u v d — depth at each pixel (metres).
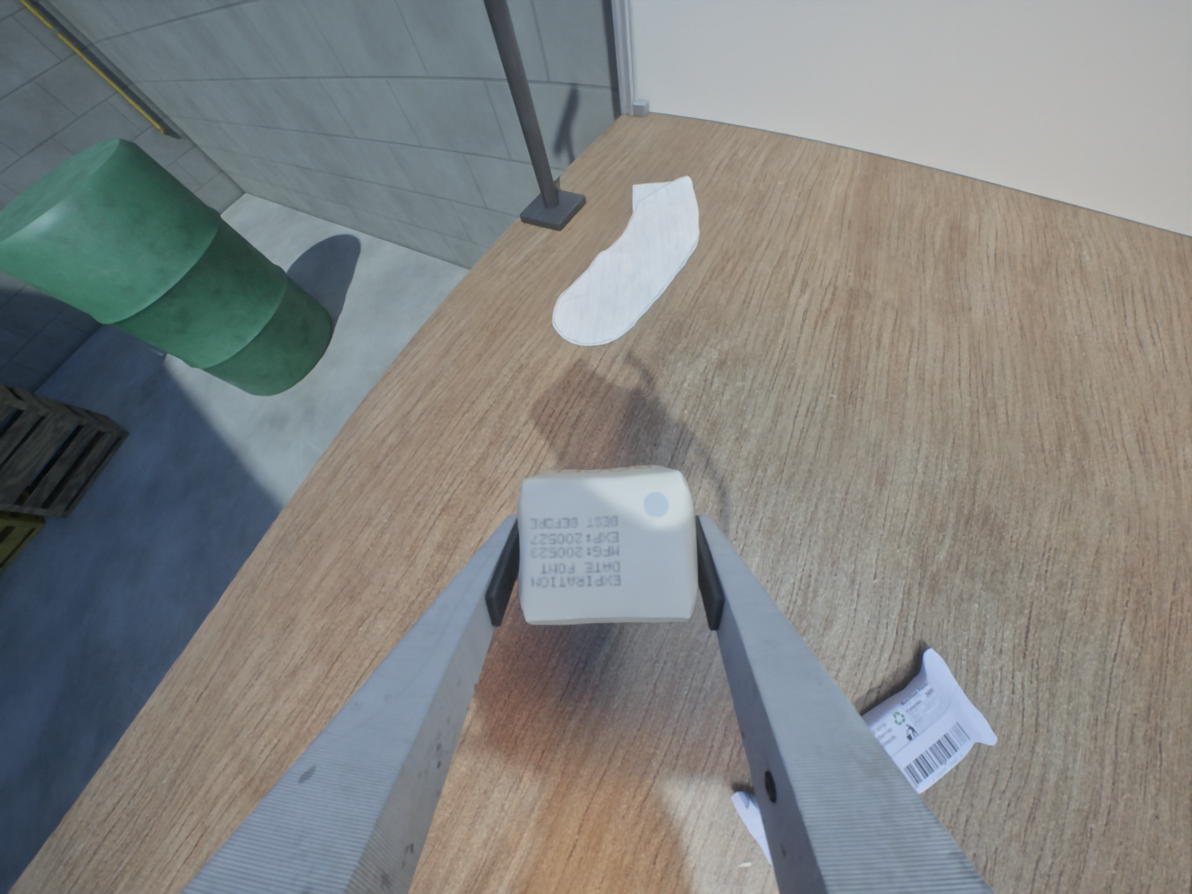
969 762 0.175
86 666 1.165
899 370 0.277
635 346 0.324
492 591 0.078
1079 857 0.149
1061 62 0.248
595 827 0.194
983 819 0.163
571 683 0.229
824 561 0.234
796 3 0.310
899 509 0.237
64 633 1.239
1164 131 0.242
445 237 1.489
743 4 0.331
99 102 1.746
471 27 0.640
